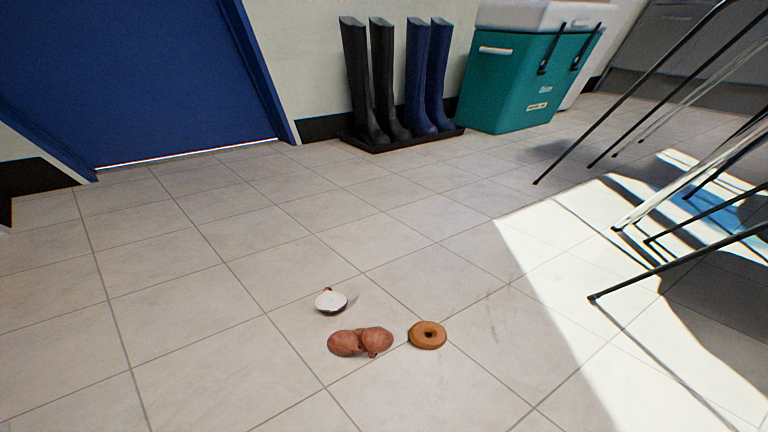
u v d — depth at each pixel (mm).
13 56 580
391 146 956
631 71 1581
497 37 870
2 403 347
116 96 711
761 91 1316
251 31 680
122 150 812
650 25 1393
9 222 619
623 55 1533
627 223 616
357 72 801
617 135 1156
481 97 1043
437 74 948
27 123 658
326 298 432
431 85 990
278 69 776
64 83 647
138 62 682
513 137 1112
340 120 1006
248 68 794
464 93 1081
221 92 821
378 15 794
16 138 621
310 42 762
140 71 696
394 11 807
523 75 905
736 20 1213
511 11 800
